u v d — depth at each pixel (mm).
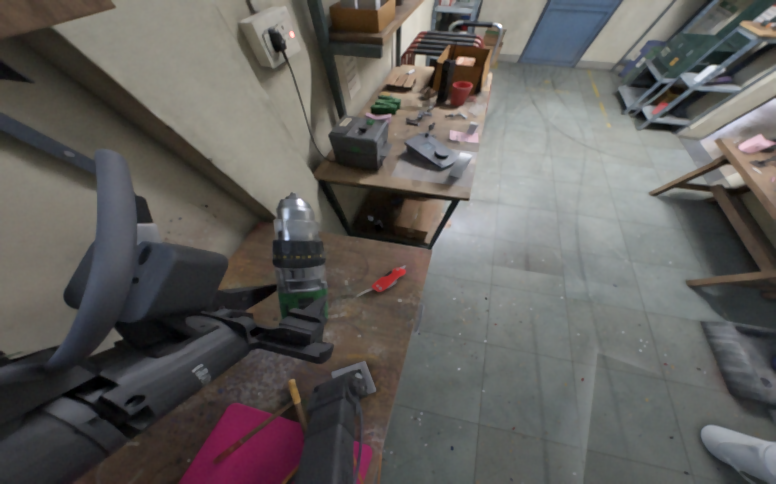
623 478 940
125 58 258
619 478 940
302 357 133
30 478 59
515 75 3029
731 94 1944
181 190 417
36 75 242
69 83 264
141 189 360
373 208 1498
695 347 1216
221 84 368
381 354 446
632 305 1338
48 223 280
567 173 1969
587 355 1190
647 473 948
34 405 63
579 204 1772
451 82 1098
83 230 311
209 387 414
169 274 79
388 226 1450
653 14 2553
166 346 97
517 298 1355
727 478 942
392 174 816
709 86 1891
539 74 3052
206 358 107
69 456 66
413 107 1073
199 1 308
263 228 611
